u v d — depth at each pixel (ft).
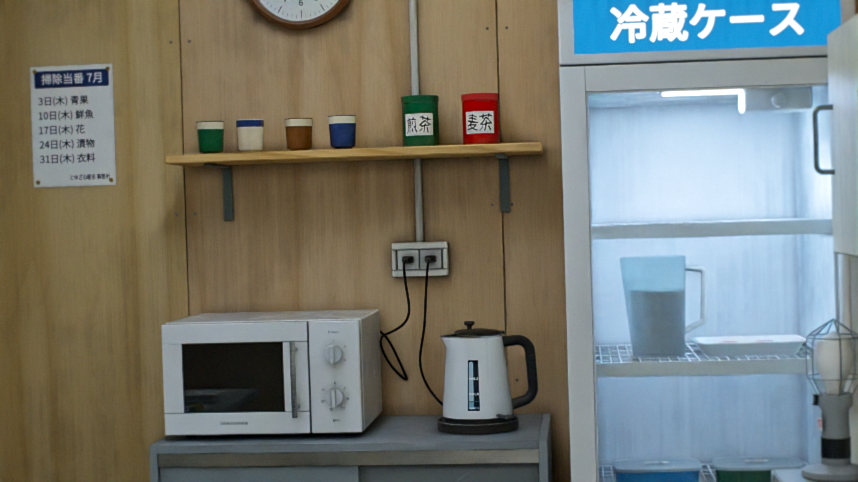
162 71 11.983
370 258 11.855
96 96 12.036
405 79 11.798
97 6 12.023
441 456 10.451
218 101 11.945
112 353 12.074
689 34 9.633
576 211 9.717
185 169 11.983
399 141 11.813
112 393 12.081
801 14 9.563
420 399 11.842
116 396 12.078
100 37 12.026
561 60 9.718
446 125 11.775
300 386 10.712
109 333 12.072
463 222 11.779
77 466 12.123
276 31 11.888
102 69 12.026
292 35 11.876
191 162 11.247
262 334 10.730
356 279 11.870
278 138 11.905
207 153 11.557
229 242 11.961
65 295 12.101
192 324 10.781
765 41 9.588
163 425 12.046
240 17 11.913
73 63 12.052
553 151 11.699
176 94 11.977
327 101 11.861
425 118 11.297
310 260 11.902
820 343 7.257
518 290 11.749
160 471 10.671
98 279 12.071
